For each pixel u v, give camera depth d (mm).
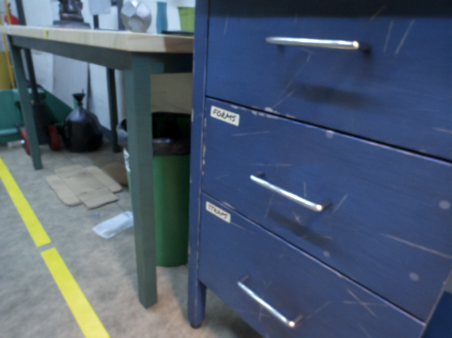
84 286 972
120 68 683
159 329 848
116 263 1083
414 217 353
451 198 322
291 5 405
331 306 474
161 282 1015
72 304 903
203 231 695
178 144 858
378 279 405
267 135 490
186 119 1163
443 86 304
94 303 914
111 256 1115
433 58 305
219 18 506
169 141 851
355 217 409
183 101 1501
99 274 1026
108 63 723
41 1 2778
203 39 544
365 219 399
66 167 1787
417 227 354
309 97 418
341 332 471
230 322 887
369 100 360
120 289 973
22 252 1098
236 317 905
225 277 674
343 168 406
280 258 533
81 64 2351
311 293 498
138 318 877
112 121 1997
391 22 324
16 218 1291
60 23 1300
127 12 904
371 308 423
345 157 400
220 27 510
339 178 413
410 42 316
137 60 623
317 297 491
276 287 558
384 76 342
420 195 343
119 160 1974
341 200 419
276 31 432
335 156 410
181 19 1148
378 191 378
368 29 343
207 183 640
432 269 352
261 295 596
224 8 493
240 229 595
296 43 376
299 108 434
